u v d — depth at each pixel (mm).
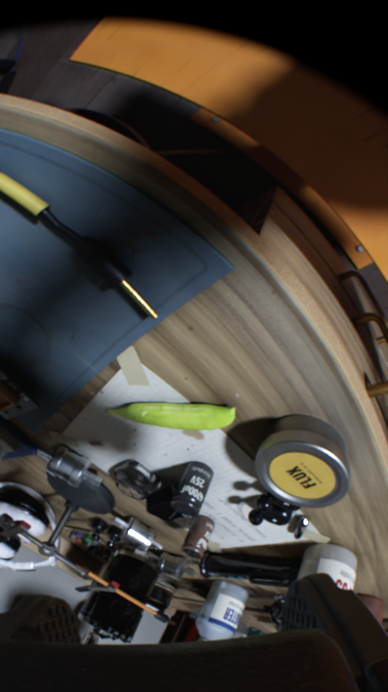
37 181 89
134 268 123
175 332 151
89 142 65
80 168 78
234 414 171
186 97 62
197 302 128
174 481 281
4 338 209
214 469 237
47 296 160
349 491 174
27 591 656
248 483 229
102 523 457
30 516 461
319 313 113
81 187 88
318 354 115
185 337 151
